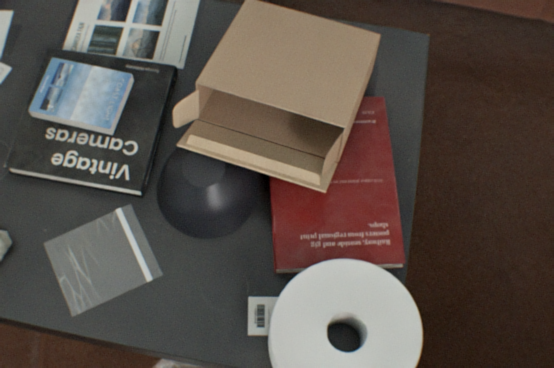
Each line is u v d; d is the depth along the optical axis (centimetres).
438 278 147.6
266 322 98.7
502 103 164.6
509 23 174.0
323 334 91.3
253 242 103.4
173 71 111.9
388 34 117.9
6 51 116.8
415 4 175.9
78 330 98.1
